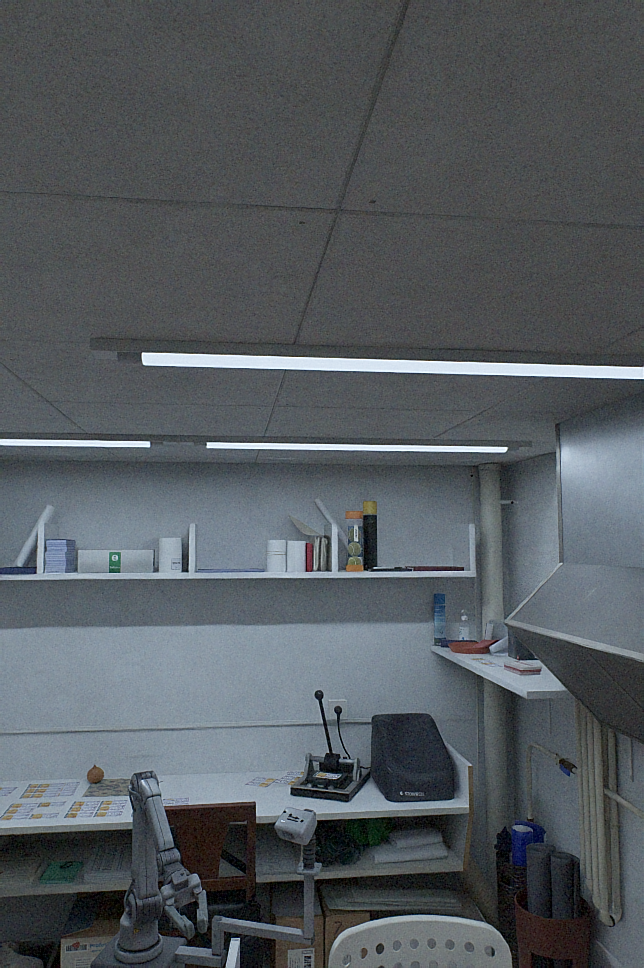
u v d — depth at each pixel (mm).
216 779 3312
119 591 3420
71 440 2610
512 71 622
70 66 615
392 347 1486
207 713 3421
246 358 1455
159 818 1851
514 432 2600
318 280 1114
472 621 3610
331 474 3588
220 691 3437
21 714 3323
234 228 929
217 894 2929
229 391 1906
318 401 2039
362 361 1483
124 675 3391
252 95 655
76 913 3092
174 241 968
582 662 1949
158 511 3473
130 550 3197
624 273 1084
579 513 2245
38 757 3316
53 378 1756
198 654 3439
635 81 636
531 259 1031
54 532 3335
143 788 1927
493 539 3530
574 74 626
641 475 1910
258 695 3456
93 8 549
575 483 2272
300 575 3262
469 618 3609
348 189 832
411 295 1178
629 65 615
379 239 963
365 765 3488
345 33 576
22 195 843
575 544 2269
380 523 3596
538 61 610
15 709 3322
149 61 609
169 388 1869
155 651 3417
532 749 3355
